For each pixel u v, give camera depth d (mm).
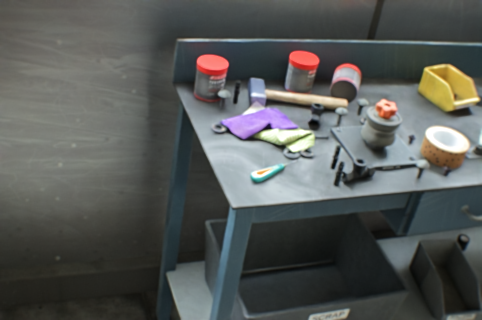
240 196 1383
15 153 1891
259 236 2058
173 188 1891
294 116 1691
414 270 2217
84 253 2197
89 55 1789
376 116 1557
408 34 2087
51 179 1984
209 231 1934
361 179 1502
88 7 1707
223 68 1641
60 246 2147
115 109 1914
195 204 2224
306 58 1762
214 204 2250
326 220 2117
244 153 1518
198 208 2238
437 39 2136
